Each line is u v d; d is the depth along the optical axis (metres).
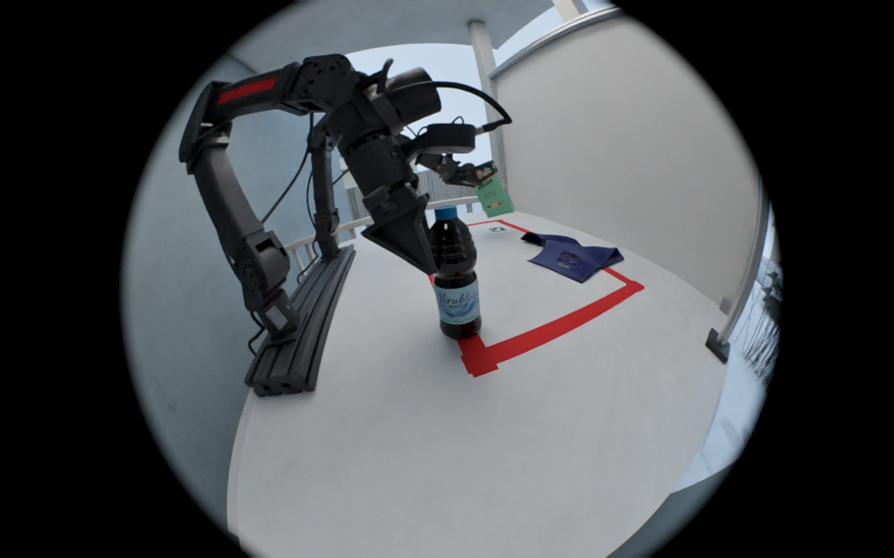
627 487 0.067
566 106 0.420
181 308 0.251
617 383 0.162
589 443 0.121
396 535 0.073
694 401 0.089
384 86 0.105
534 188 0.797
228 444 0.266
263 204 0.860
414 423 0.173
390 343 0.278
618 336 0.217
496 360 0.231
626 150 0.321
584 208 0.575
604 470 0.092
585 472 0.099
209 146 0.076
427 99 0.130
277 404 0.182
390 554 0.055
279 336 0.231
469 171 0.476
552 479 0.104
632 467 0.081
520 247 0.528
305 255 1.473
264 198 0.865
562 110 0.446
